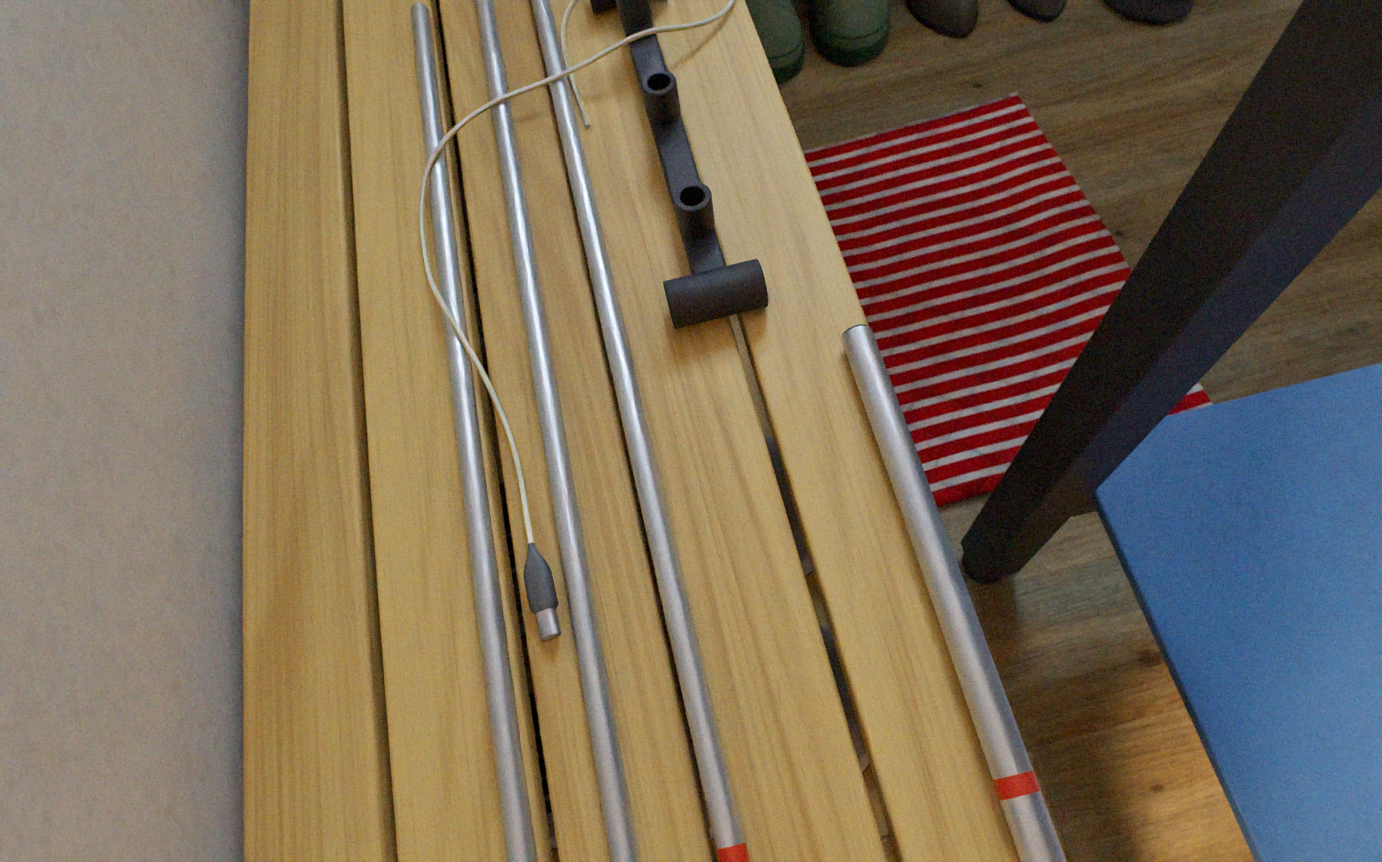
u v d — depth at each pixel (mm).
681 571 376
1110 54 1081
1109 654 781
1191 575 574
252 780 363
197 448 430
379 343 450
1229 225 336
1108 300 920
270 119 530
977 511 850
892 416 386
